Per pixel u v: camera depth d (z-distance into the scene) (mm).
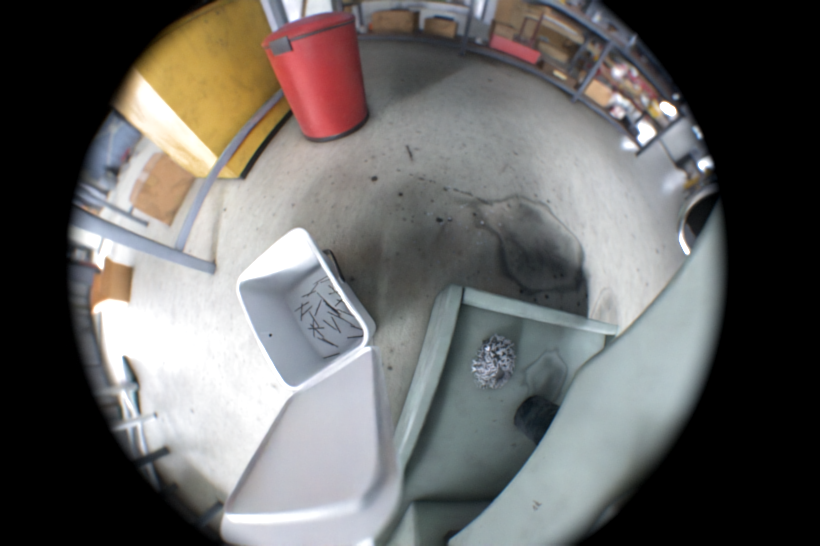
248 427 368
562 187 575
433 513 199
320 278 492
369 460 76
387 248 512
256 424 375
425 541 119
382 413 117
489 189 559
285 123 676
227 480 269
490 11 1636
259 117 470
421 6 2495
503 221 531
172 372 386
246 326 458
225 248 521
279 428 160
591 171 618
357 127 615
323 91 408
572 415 109
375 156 592
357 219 533
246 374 420
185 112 215
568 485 56
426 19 701
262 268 337
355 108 535
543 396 314
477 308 374
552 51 1377
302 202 552
